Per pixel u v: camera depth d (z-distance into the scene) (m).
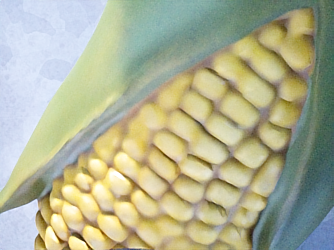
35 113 0.274
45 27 0.269
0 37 0.275
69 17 0.266
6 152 0.279
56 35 0.268
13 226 0.281
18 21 0.272
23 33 0.272
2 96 0.277
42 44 0.270
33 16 0.270
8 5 0.273
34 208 0.278
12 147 0.278
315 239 0.247
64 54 0.268
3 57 0.276
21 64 0.274
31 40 0.271
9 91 0.276
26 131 0.276
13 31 0.273
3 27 0.274
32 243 0.280
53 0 0.267
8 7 0.273
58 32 0.268
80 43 0.266
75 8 0.265
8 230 0.282
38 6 0.269
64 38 0.267
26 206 0.279
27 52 0.272
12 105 0.276
